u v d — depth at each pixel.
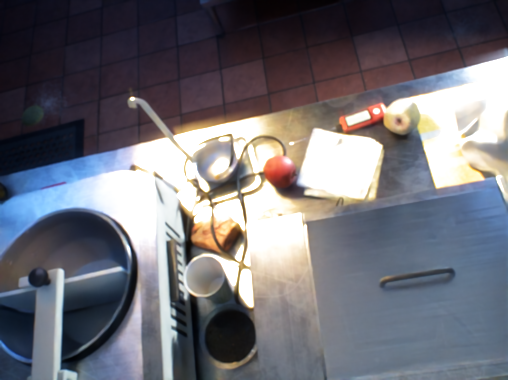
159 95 2.550
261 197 1.161
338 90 2.321
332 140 1.171
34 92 2.759
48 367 0.864
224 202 1.177
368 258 0.891
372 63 2.340
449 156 1.096
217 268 1.056
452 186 0.918
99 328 1.060
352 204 0.947
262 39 2.552
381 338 0.831
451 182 1.071
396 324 0.834
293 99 2.357
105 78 2.683
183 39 2.673
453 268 0.851
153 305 0.920
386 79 2.287
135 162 1.282
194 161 1.181
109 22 2.857
